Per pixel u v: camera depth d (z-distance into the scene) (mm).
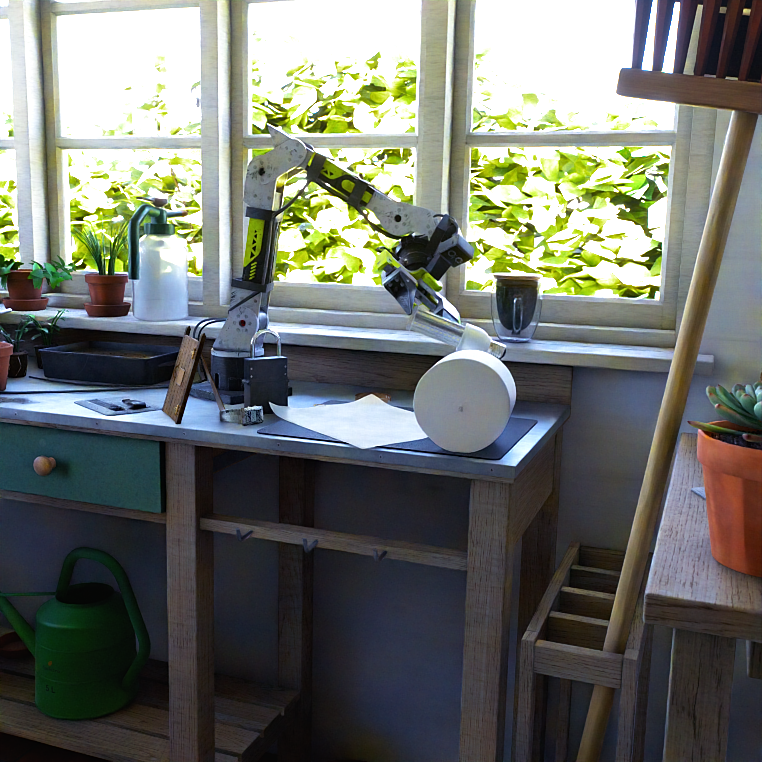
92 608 1738
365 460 1276
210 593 1480
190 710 1477
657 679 1686
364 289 1894
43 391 1608
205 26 1870
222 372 1598
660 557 677
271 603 1957
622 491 1656
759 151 1493
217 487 1960
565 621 1292
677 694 622
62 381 1713
